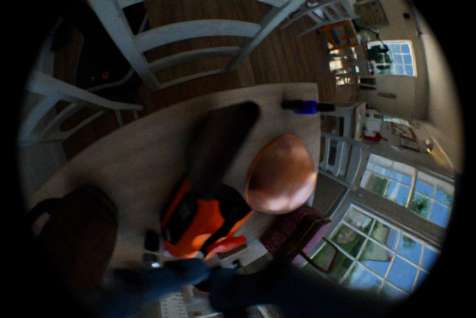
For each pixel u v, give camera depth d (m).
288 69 1.127
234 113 0.084
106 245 0.065
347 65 2.042
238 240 0.154
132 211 0.152
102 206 0.097
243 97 0.204
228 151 0.085
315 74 1.374
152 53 0.551
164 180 0.175
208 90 0.434
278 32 0.938
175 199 0.164
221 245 0.120
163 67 0.251
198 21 0.148
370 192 0.845
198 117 0.178
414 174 0.402
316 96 0.307
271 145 0.254
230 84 0.467
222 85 0.453
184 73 0.716
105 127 0.269
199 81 0.408
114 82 0.347
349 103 1.001
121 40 0.083
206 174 0.086
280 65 1.065
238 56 0.349
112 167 0.125
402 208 0.406
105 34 0.190
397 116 1.537
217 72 0.447
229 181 0.235
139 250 0.166
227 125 0.082
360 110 0.702
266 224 0.348
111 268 0.115
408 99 1.080
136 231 0.160
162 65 0.239
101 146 0.109
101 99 0.206
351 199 0.982
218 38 0.729
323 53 1.392
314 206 1.009
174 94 0.379
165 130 0.159
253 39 0.253
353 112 0.645
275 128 0.256
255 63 0.940
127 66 0.358
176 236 0.140
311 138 0.337
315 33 1.206
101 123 0.256
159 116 0.150
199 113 0.177
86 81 0.235
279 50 1.009
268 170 0.231
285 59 1.074
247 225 0.303
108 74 0.310
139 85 0.559
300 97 0.272
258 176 0.238
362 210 0.803
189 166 0.115
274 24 0.188
